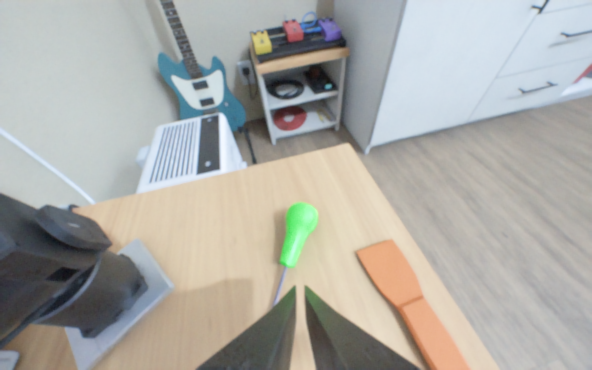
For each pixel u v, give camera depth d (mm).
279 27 994
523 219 823
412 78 826
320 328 87
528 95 1061
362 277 205
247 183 297
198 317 196
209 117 588
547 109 1229
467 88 931
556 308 637
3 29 398
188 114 1067
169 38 1018
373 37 821
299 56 916
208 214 270
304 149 1207
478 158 1042
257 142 1289
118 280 182
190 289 213
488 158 1036
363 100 1012
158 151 510
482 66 863
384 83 826
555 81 1032
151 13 938
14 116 381
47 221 122
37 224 127
